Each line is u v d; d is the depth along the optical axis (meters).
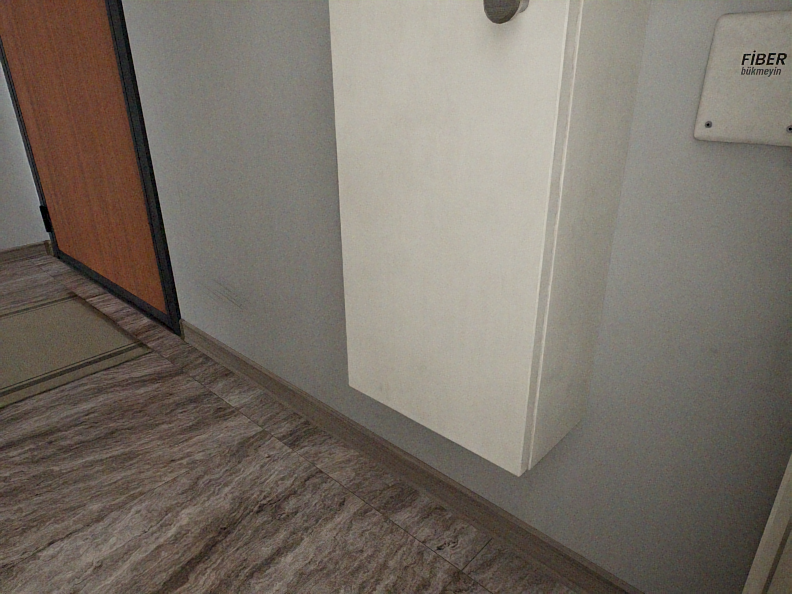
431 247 0.556
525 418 0.540
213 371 1.323
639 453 0.637
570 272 0.521
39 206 2.020
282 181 0.962
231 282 1.210
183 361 1.370
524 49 0.425
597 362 0.639
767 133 0.442
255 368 1.236
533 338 0.504
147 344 1.456
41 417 1.155
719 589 0.619
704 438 0.578
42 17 1.485
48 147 1.793
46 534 0.864
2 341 1.465
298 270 1.012
